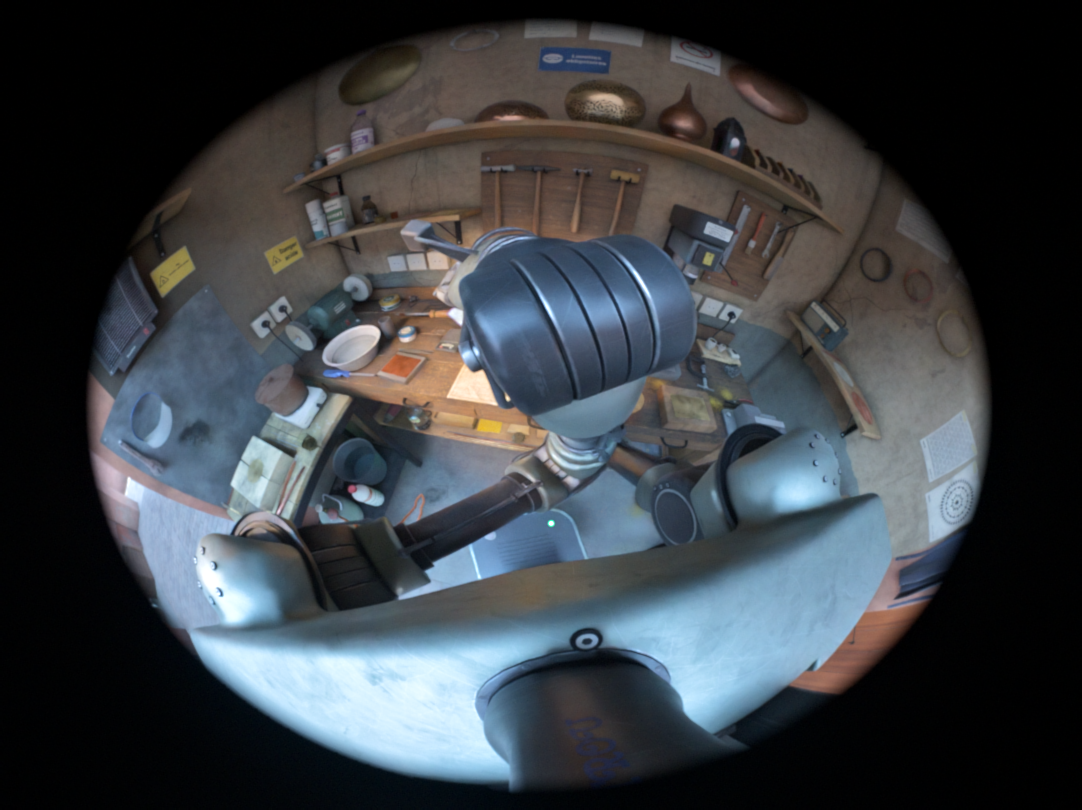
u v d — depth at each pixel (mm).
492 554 926
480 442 1269
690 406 667
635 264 67
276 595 59
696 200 476
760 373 1053
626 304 68
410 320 913
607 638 51
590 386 86
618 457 455
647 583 70
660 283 67
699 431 655
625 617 57
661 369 94
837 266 405
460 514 271
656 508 271
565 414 129
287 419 608
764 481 128
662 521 256
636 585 70
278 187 257
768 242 490
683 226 439
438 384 717
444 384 718
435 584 989
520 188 552
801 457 116
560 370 76
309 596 81
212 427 384
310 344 685
